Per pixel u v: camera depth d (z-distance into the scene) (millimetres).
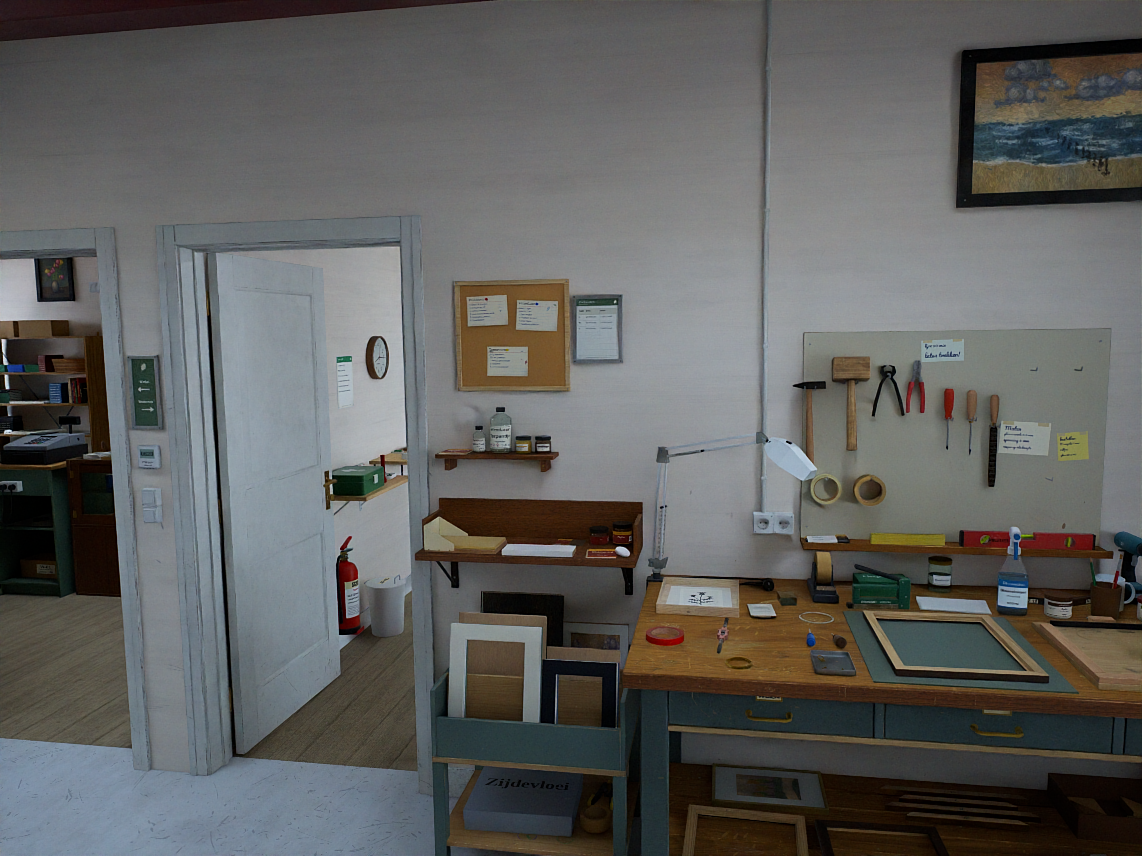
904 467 2845
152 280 3267
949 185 2744
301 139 3103
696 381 2952
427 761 3272
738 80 2820
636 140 2898
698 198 2884
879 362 2822
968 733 2079
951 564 2769
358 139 3066
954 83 2709
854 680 2096
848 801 2732
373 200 3081
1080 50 2614
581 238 2967
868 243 2806
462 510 3135
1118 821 2488
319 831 3053
